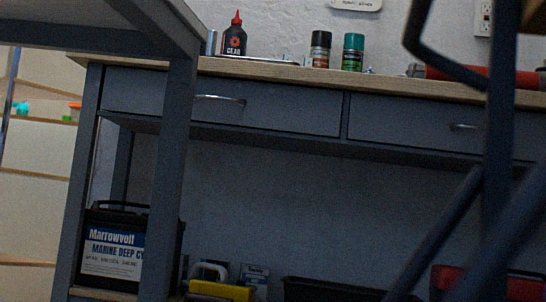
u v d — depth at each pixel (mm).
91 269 2491
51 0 1727
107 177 2992
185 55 1824
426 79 2308
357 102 2377
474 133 2311
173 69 1869
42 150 4016
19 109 5387
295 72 2366
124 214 2510
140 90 2483
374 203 2831
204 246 2888
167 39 1680
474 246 2755
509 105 1124
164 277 1774
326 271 2809
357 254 2805
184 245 2899
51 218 3942
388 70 2919
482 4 2868
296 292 2392
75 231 2425
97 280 2482
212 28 3049
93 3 1703
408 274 1110
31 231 3941
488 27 2849
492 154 1114
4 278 3912
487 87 1139
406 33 1074
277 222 2867
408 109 2351
